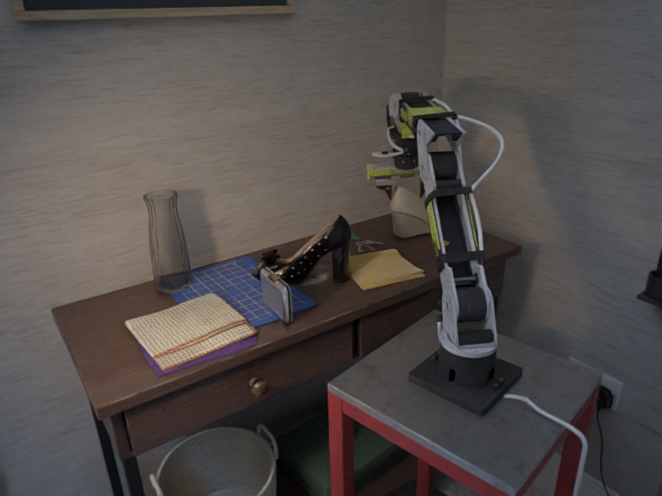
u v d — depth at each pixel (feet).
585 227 4.219
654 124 3.615
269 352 3.167
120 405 2.718
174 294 3.697
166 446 4.572
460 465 2.527
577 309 4.465
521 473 2.423
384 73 4.629
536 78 4.245
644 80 3.597
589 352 4.473
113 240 3.756
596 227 4.144
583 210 4.197
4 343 3.561
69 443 4.055
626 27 3.607
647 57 3.547
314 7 4.061
